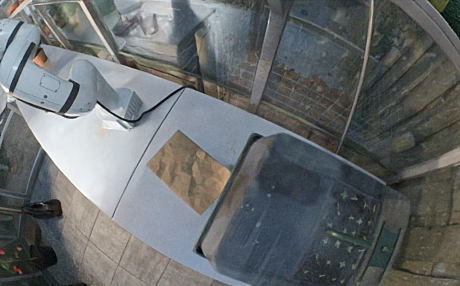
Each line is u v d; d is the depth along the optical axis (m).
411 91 0.679
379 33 1.048
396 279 0.311
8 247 0.635
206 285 1.086
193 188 0.508
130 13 2.059
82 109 0.306
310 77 1.647
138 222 0.474
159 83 0.618
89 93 0.306
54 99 0.229
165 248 0.453
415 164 0.524
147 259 1.138
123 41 1.264
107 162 0.527
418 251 0.292
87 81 0.312
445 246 0.167
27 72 0.149
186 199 0.498
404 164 0.609
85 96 0.296
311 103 1.062
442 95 0.391
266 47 0.334
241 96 1.069
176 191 0.504
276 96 1.080
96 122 0.572
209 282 1.096
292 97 1.081
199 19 0.856
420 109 0.563
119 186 0.505
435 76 0.423
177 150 0.542
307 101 1.064
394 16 0.711
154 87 0.612
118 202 0.490
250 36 1.061
